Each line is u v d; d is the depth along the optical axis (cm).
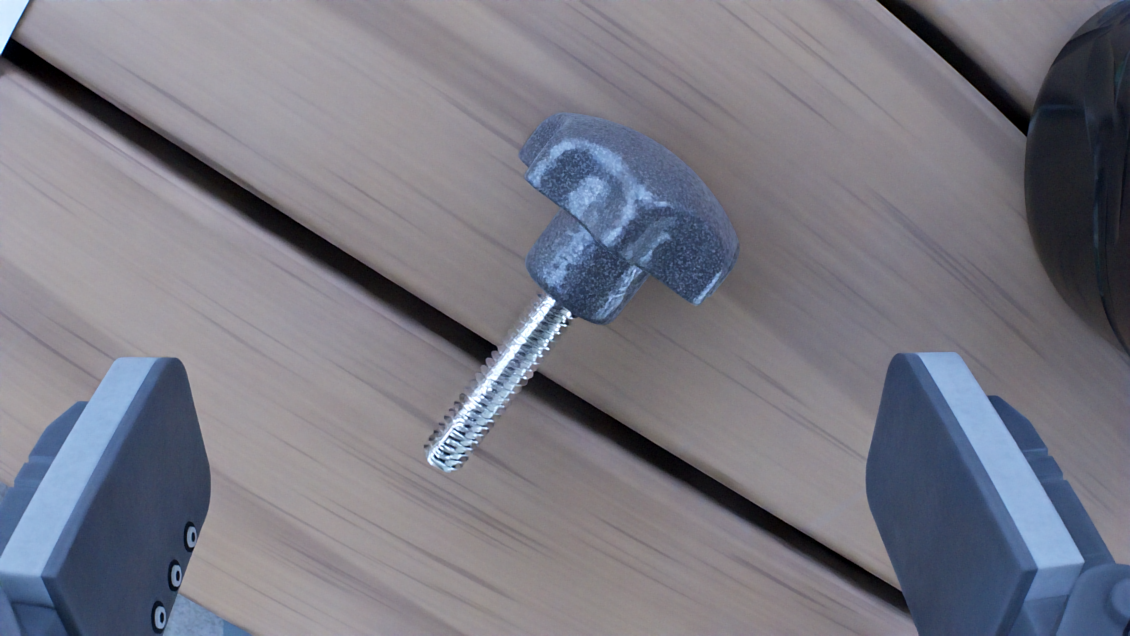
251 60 12.6
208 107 12.7
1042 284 14.3
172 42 12.4
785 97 13.2
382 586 15.5
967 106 13.3
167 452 9.7
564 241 11.6
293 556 15.2
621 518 15.3
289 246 13.8
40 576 6.9
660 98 13.1
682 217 10.7
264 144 13.0
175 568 9.6
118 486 8.4
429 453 12.8
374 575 15.4
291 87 12.7
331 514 15.0
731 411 14.7
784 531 16.6
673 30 12.8
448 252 13.7
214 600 15.5
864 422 15.0
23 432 14.2
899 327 14.4
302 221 13.4
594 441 14.9
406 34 12.6
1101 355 14.9
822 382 14.7
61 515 7.6
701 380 14.5
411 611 15.7
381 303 14.1
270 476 14.7
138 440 8.9
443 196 13.4
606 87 13.0
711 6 12.7
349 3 12.4
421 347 14.2
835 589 16.1
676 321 14.2
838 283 14.1
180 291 13.6
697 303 11.2
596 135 10.9
